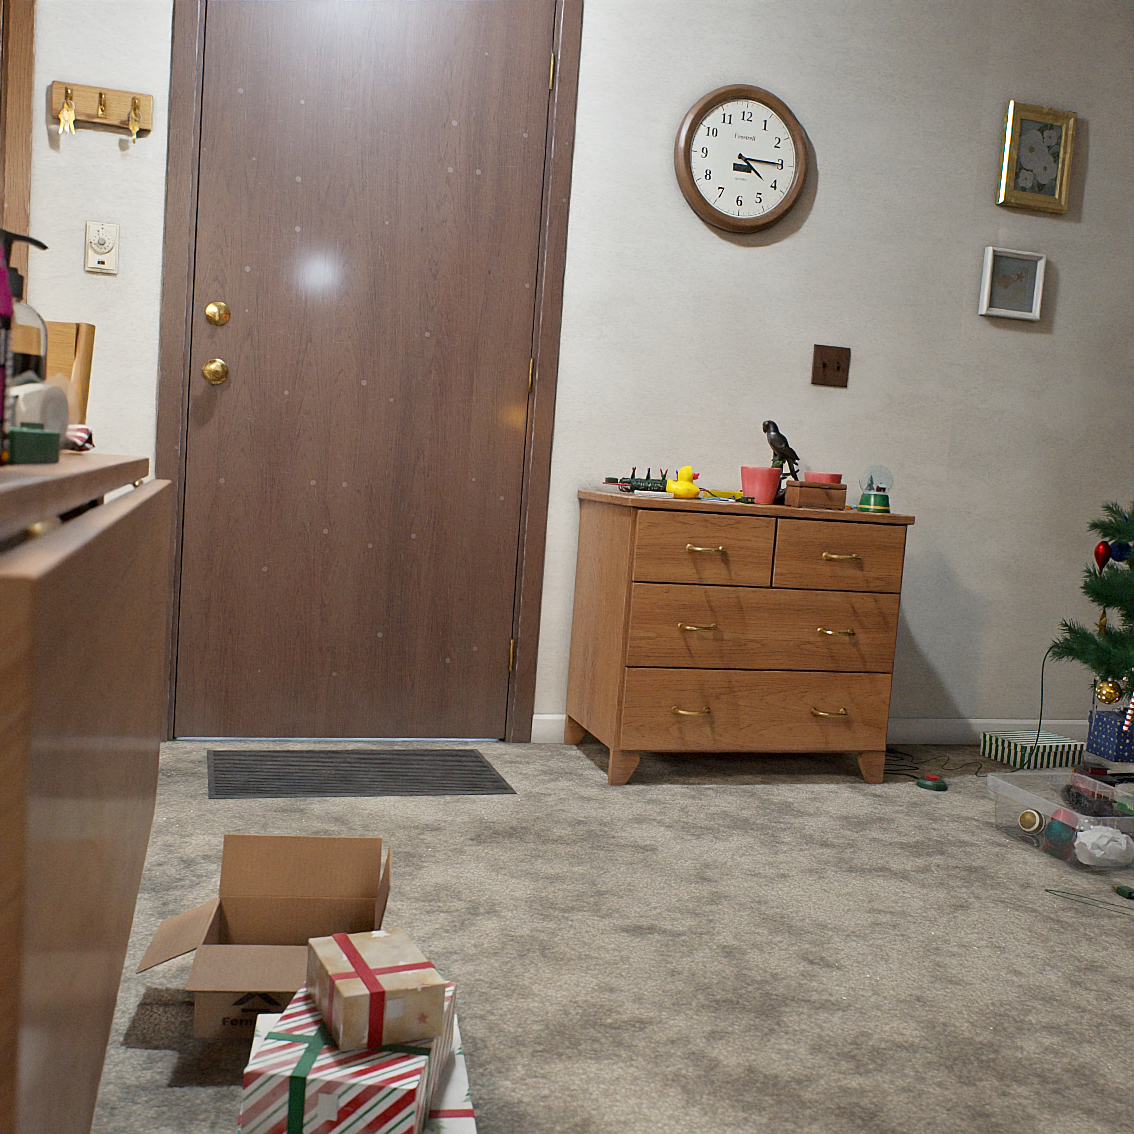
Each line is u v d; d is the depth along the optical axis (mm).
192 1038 1542
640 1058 1576
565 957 1882
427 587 3187
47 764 436
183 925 1643
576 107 3165
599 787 2899
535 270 3180
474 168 3107
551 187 3156
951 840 2671
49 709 434
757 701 2994
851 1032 1697
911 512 3577
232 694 3073
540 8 3112
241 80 2926
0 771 389
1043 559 3727
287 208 2987
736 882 2291
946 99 3468
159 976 1713
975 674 3701
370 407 3096
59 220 2845
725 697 2968
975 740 3715
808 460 3464
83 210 2857
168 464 2959
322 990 1255
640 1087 1503
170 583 2989
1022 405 3647
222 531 3024
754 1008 1751
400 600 3171
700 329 3328
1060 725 3800
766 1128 1430
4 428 648
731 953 1948
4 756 389
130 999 1637
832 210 3403
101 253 2868
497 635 3256
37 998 439
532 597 3259
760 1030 1683
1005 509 3669
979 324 3576
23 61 2777
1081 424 3714
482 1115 1412
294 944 1729
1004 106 3523
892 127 3429
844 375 3461
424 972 1251
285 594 3085
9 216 2802
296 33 2950
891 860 2495
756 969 1892
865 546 3034
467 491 3191
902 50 3412
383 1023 1204
